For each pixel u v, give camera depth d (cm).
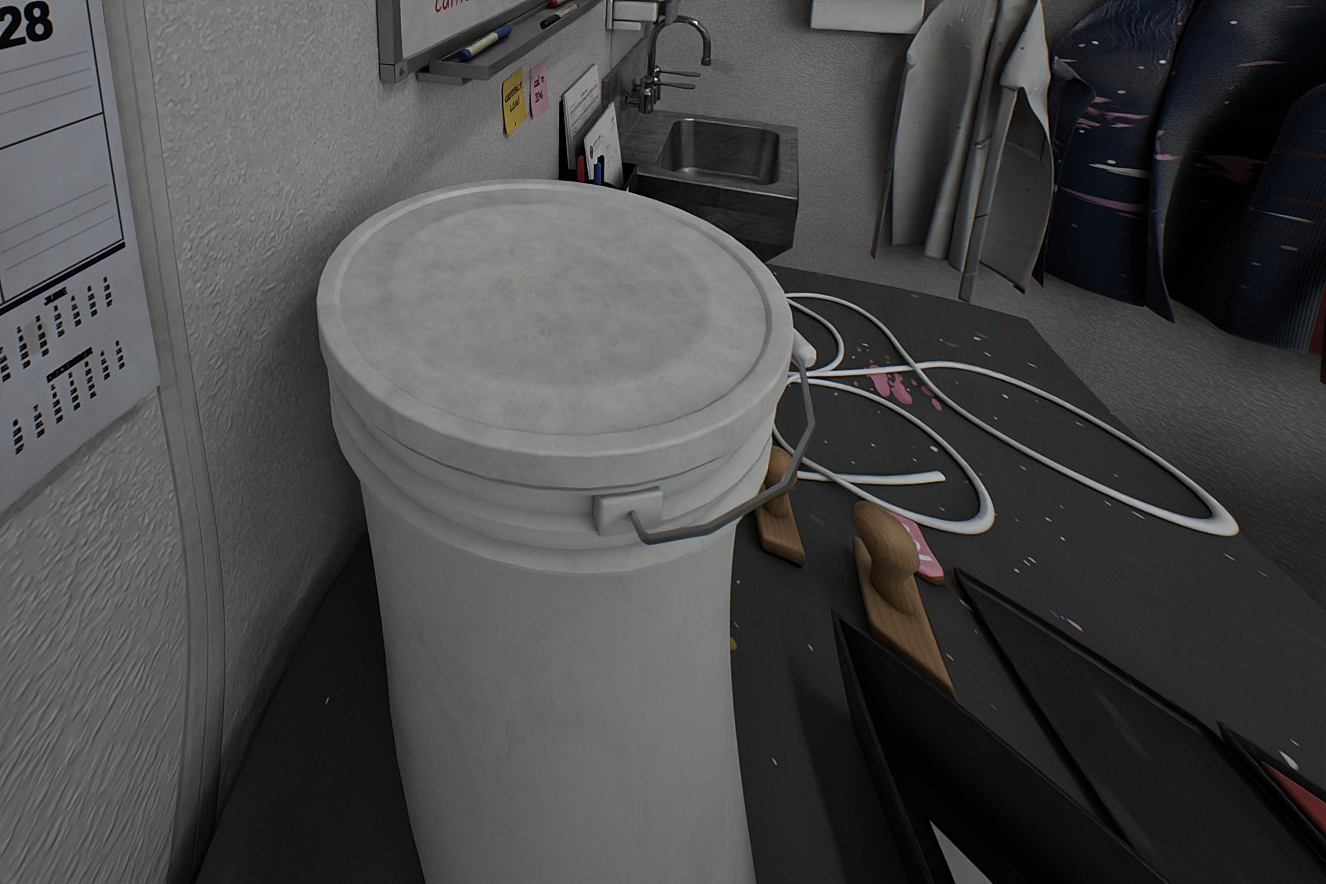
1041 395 77.7
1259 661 62.0
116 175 35.2
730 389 34.6
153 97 38.7
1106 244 142.4
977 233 143.6
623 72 154.2
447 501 34.2
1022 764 47.5
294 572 55.0
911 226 160.3
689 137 174.0
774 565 58.0
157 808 45.3
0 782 36.2
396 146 64.9
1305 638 64.4
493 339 39.4
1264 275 136.7
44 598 35.5
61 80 32.1
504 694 37.5
